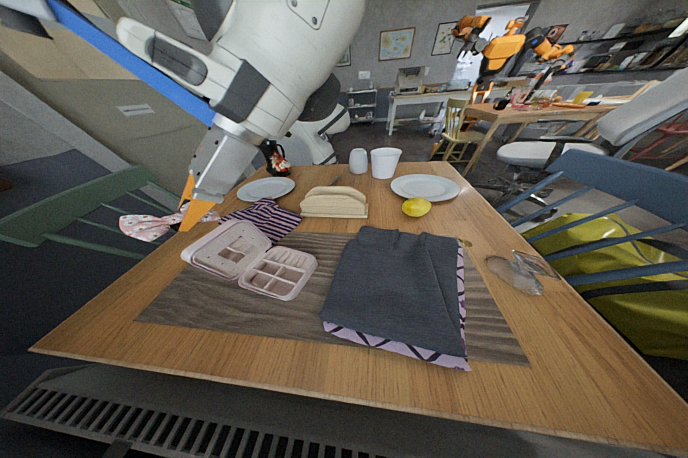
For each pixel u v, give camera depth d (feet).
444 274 0.837
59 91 2.466
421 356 0.621
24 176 2.111
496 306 0.771
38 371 1.688
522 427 0.511
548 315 0.732
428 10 10.416
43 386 0.945
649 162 5.999
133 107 3.246
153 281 1.020
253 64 0.445
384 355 0.666
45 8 0.306
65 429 0.811
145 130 3.434
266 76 0.466
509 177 5.883
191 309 0.863
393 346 0.647
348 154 9.078
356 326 0.678
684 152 6.411
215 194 0.682
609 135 3.128
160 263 1.130
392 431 0.785
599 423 0.504
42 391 0.939
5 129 1.991
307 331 0.747
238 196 1.686
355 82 13.739
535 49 5.158
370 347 0.685
